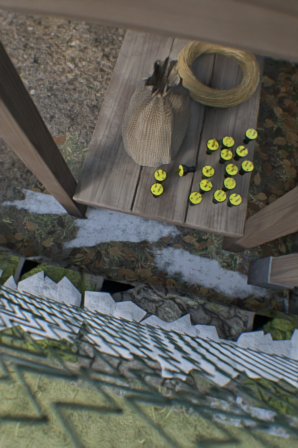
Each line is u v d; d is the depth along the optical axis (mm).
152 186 682
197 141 761
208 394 606
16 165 959
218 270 860
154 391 163
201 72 824
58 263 672
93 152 751
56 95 1036
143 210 708
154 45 851
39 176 593
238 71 826
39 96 1035
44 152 497
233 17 182
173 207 711
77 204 790
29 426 756
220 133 768
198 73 823
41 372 140
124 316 619
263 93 1038
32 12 213
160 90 531
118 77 818
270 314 643
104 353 218
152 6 188
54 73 1064
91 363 619
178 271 859
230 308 655
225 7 177
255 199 929
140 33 864
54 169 562
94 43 1104
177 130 604
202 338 601
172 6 184
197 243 884
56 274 667
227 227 697
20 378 124
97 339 609
